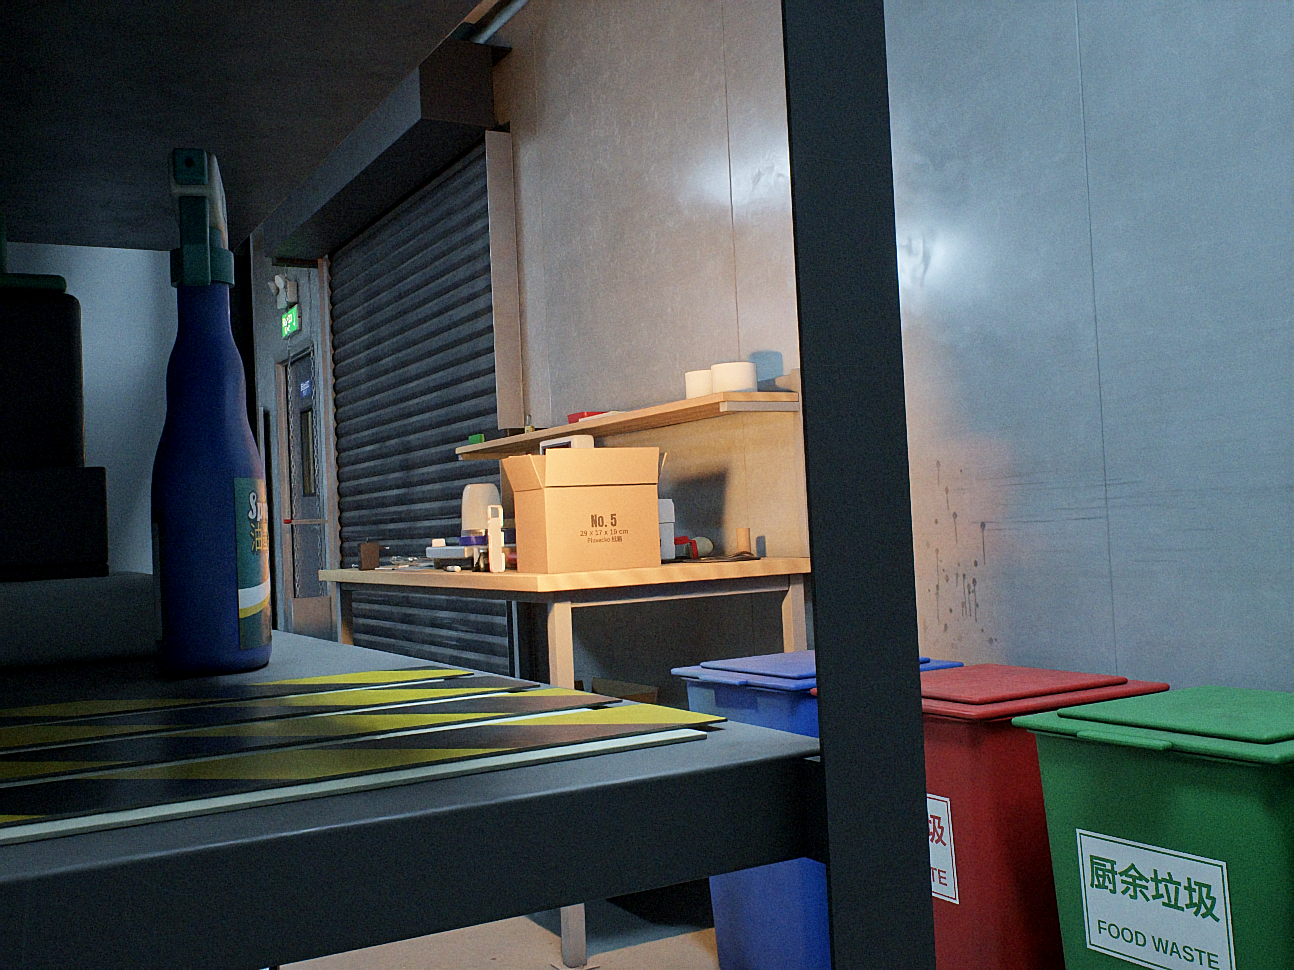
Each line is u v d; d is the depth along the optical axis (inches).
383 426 234.44
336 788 13.02
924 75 109.45
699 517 142.94
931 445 109.83
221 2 22.89
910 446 112.16
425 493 214.47
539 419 179.23
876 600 14.17
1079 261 95.36
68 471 30.94
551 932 119.56
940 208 108.14
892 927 14.04
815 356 13.94
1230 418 84.70
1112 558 93.39
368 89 27.68
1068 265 96.28
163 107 28.20
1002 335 102.32
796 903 97.66
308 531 296.30
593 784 13.03
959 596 107.31
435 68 178.27
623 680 159.50
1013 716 79.70
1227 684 85.38
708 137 139.38
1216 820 64.64
